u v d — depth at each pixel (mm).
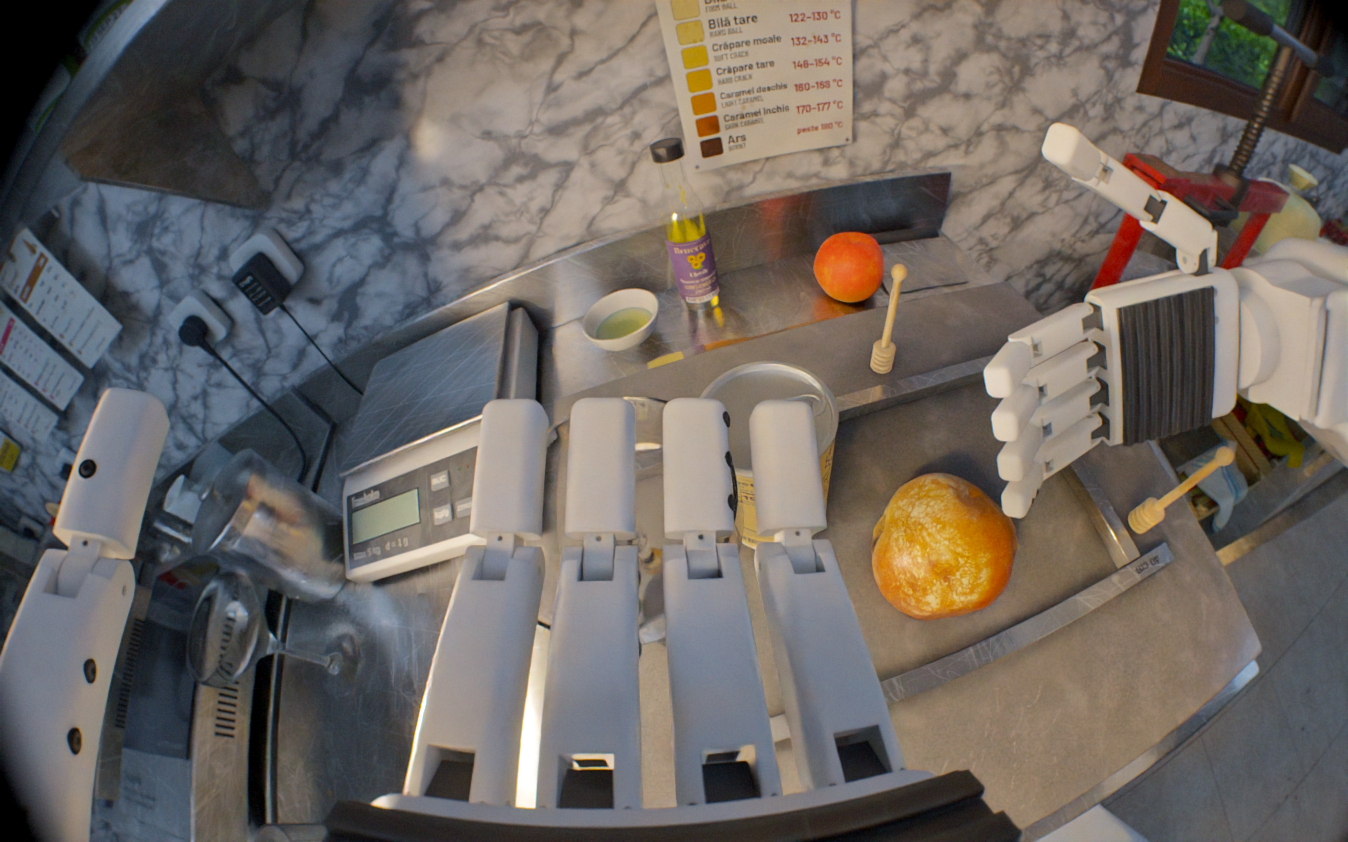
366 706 325
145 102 118
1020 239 627
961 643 255
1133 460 290
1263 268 105
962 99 415
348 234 391
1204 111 380
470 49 286
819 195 481
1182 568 235
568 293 522
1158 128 427
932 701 240
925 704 240
